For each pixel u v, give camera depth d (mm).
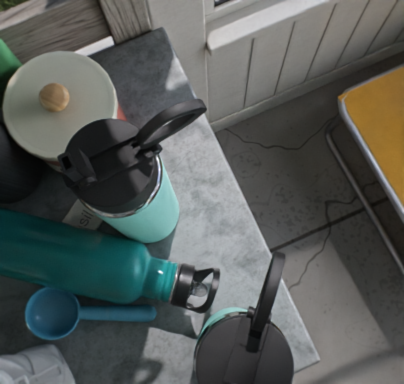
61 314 663
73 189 435
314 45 1330
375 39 1475
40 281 616
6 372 501
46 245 605
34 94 588
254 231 682
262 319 384
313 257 1568
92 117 583
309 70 1483
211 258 677
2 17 621
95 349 659
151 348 658
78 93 588
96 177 432
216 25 1035
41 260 603
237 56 1194
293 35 1210
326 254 1569
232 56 1182
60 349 660
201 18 935
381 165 1380
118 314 642
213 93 1344
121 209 449
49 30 659
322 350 1521
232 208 688
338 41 1375
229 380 408
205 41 1027
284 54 1301
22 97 588
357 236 1577
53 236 611
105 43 1032
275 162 1621
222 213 687
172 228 669
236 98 1452
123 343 660
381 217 1585
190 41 997
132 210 466
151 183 446
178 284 616
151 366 655
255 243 679
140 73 723
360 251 1569
